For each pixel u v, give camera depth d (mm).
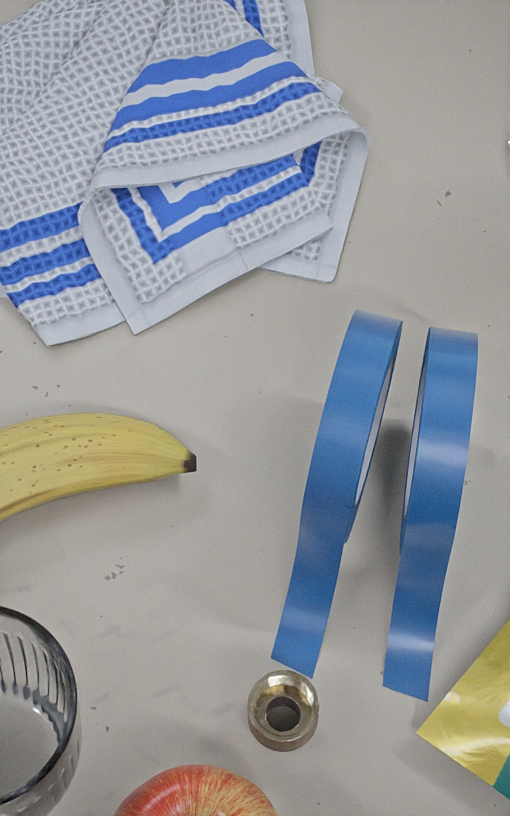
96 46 880
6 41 889
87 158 863
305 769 759
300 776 758
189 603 791
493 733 741
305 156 884
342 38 923
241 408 832
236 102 878
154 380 838
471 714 750
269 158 868
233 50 883
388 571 797
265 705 755
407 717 769
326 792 755
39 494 785
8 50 884
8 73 877
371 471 818
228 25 886
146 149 857
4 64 879
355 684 775
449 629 786
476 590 794
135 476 792
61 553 801
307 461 820
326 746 764
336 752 762
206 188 856
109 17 885
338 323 851
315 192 879
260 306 855
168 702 772
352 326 744
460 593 793
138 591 793
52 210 851
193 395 835
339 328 850
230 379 839
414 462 735
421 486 722
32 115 868
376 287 860
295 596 783
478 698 752
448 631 785
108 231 851
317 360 843
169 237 848
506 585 795
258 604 791
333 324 851
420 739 765
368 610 790
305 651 780
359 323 747
